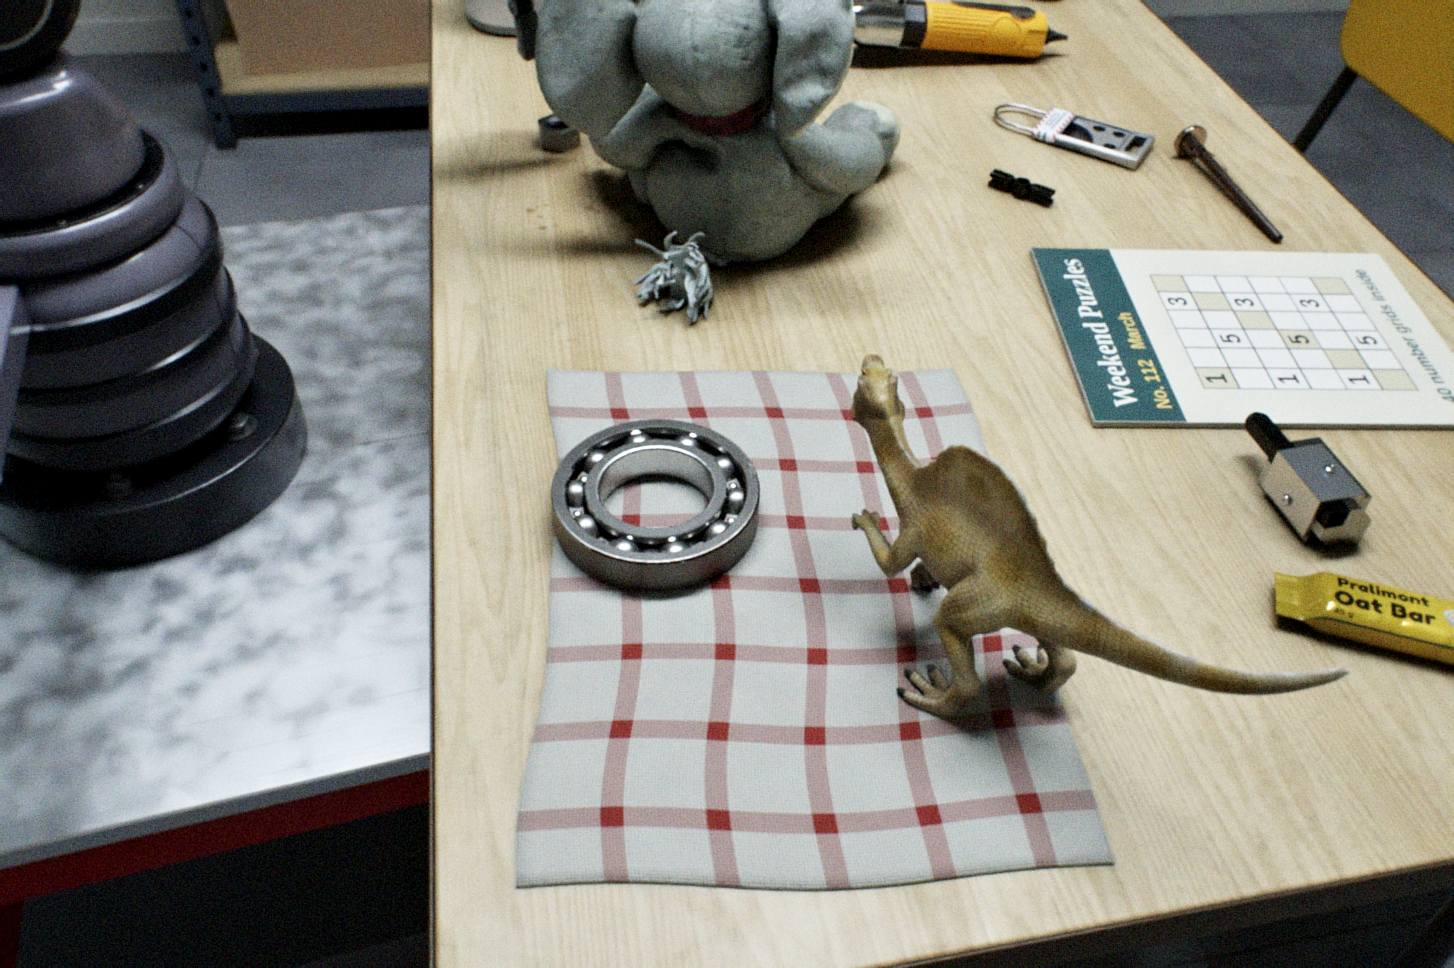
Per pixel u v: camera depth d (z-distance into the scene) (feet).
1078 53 3.689
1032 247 2.867
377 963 3.206
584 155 3.069
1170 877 1.687
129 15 8.409
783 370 2.472
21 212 2.098
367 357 3.041
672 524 2.130
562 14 2.442
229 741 2.208
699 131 2.560
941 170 3.114
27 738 2.190
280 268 3.301
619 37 2.432
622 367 2.450
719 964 1.562
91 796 2.112
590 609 1.976
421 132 7.979
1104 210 3.011
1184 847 1.723
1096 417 2.391
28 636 2.355
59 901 3.191
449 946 1.560
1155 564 2.128
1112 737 1.854
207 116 7.971
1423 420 2.441
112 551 2.468
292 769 2.173
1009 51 3.573
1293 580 2.076
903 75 3.510
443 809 1.702
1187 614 2.046
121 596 2.440
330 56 7.649
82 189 2.135
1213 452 2.358
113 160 2.169
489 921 1.587
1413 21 4.295
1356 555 2.172
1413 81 4.336
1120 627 1.595
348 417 2.872
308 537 2.585
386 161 7.675
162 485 2.467
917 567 2.016
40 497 2.424
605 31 2.424
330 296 3.220
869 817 1.725
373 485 2.710
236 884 3.253
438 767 1.752
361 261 3.346
